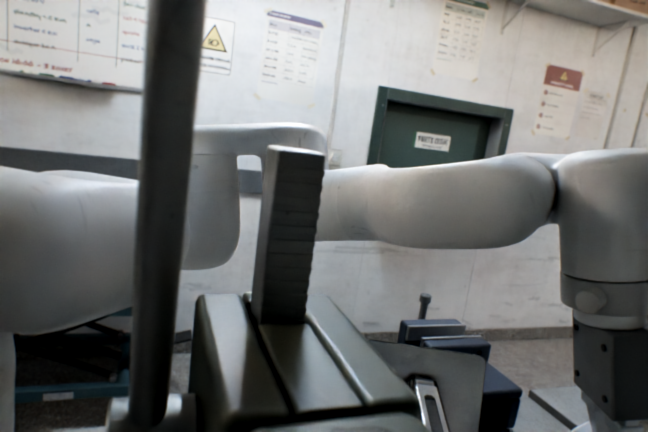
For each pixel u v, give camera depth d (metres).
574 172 0.379
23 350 1.718
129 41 2.071
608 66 2.997
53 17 1.960
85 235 0.268
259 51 2.274
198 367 0.222
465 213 0.379
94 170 2.134
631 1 2.588
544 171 0.399
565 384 2.711
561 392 0.773
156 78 0.131
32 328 0.258
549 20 2.775
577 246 0.386
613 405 0.386
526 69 2.799
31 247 0.238
